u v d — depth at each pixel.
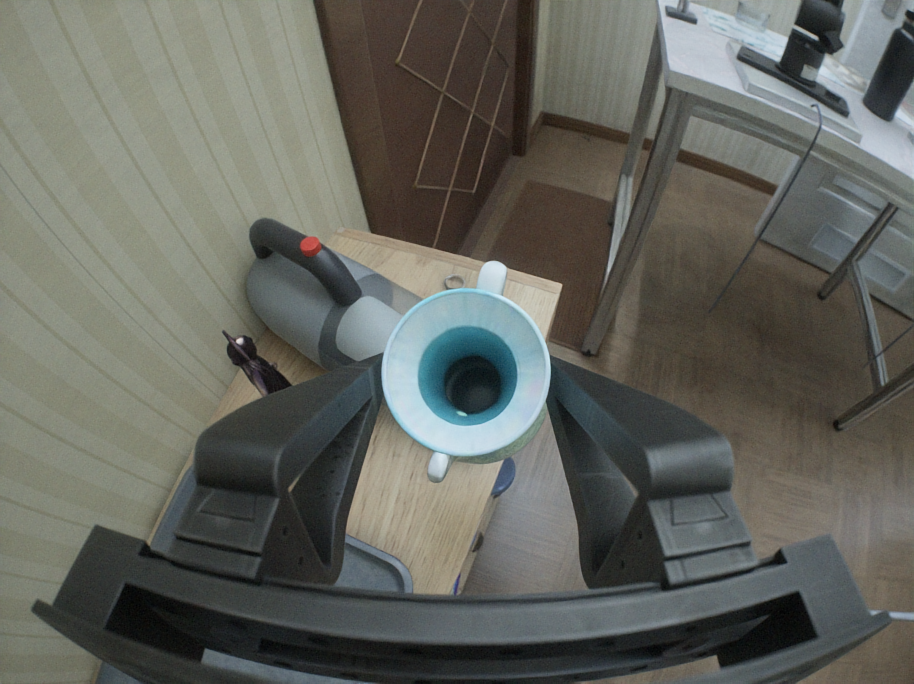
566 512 0.861
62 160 0.180
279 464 0.071
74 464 0.243
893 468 0.796
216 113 0.293
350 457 0.114
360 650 0.055
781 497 0.819
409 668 0.066
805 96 0.389
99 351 0.256
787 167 1.273
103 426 0.271
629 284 1.172
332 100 0.434
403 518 0.351
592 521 0.099
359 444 0.118
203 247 0.338
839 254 1.095
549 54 1.360
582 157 1.498
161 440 0.342
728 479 0.069
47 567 0.211
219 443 0.072
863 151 0.360
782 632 0.051
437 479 0.125
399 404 0.132
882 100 0.405
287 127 0.385
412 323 0.136
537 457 0.930
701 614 0.051
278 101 0.357
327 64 0.398
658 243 1.255
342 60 0.399
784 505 0.807
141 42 0.196
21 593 0.180
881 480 0.786
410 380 0.139
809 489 0.817
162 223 0.285
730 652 0.064
